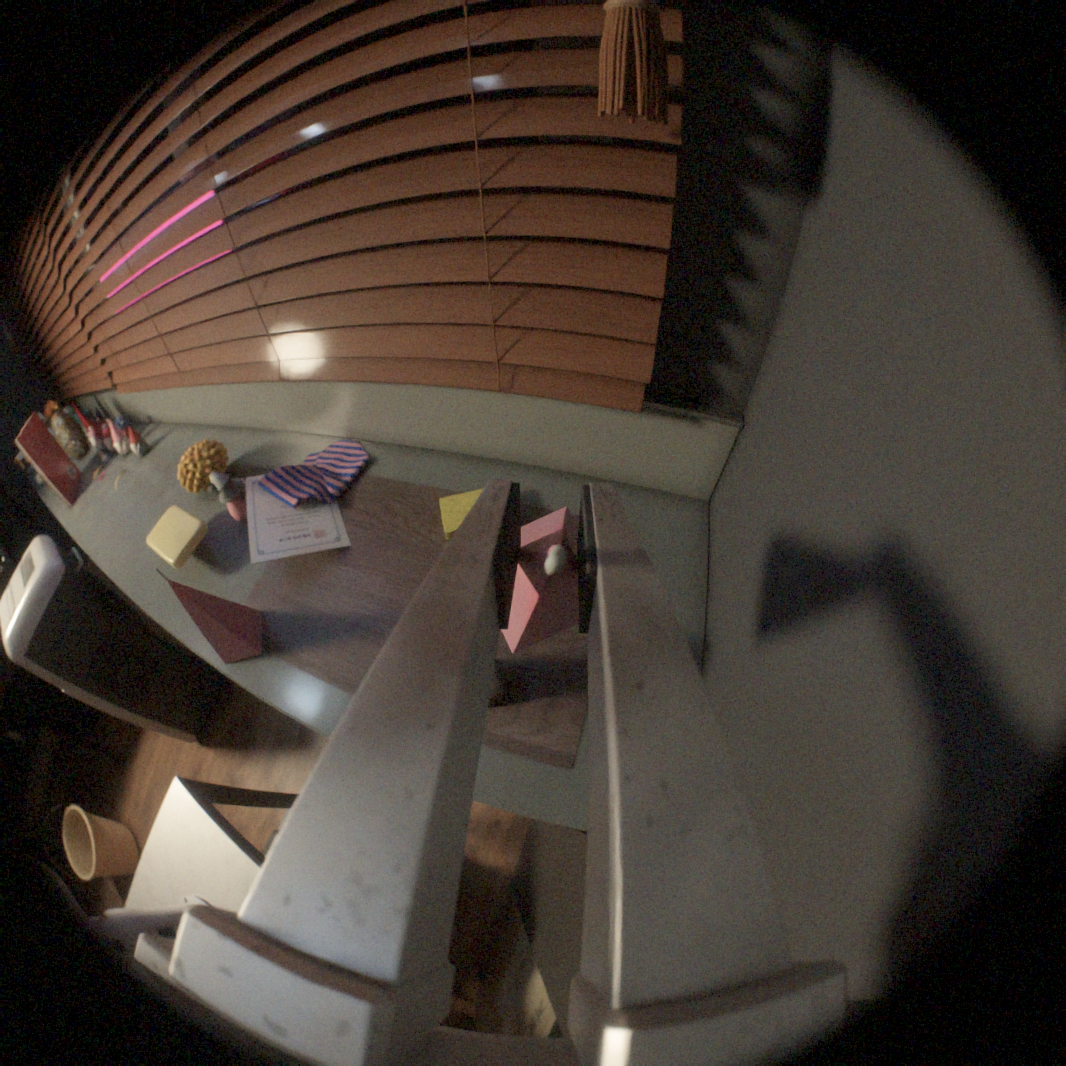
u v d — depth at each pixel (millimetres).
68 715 675
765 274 271
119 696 627
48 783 433
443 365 423
